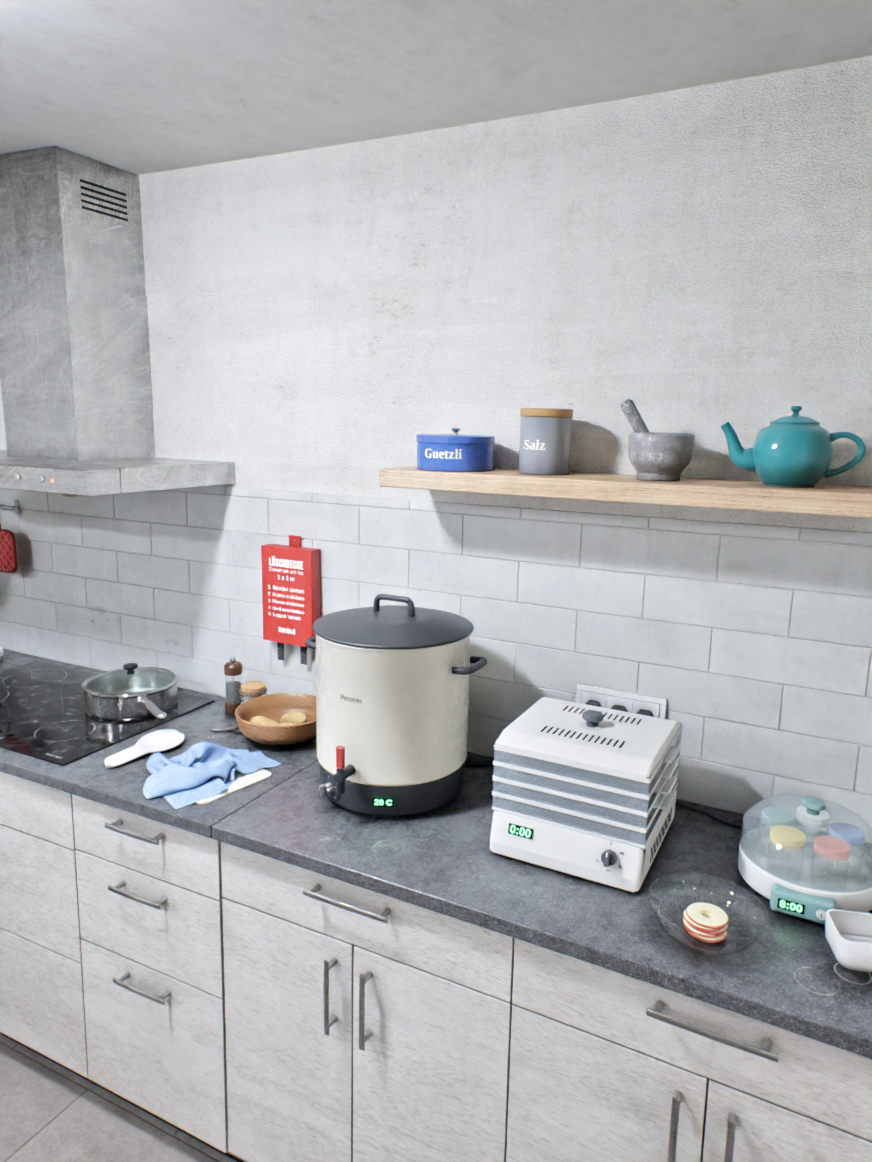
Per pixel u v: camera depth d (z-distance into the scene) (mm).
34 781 1947
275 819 1727
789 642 1693
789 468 1484
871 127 1495
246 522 2309
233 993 1782
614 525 1821
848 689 1656
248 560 2328
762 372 1640
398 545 2089
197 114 1816
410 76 1587
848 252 1541
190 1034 1864
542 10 1327
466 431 1958
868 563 1602
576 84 1611
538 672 1966
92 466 1992
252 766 1956
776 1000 1225
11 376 2267
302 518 2216
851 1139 1214
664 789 1559
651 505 1784
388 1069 1610
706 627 1766
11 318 2228
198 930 1796
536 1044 1441
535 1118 1468
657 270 1700
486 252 1863
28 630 2833
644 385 1749
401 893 1495
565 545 1882
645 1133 1370
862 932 1327
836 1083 1210
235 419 2276
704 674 1784
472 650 2040
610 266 1742
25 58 1561
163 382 2375
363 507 2119
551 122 1751
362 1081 1648
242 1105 1826
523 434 1742
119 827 1818
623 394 1773
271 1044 1752
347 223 2014
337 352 2088
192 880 1779
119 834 1867
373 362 2044
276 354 2176
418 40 1437
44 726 2199
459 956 1487
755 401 1654
